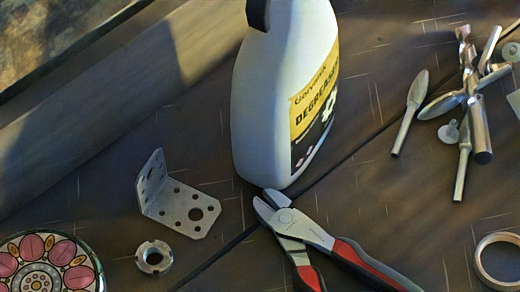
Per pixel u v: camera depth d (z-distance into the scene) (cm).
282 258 87.7
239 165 89.5
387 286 84.2
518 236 86.1
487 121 92.3
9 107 84.1
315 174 91.1
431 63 95.4
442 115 92.9
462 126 91.1
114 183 92.0
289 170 88.3
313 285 84.6
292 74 80.7
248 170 89.1
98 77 86.5
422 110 92.4
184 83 94.8
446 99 91.9
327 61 83.5
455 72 95.1
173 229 89.5
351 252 85.7
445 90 94.0
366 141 92.5
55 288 83.3
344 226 88.6
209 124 94.1
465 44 94.4
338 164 91.9
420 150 91.4
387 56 96.1
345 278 86.5
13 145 85.2
